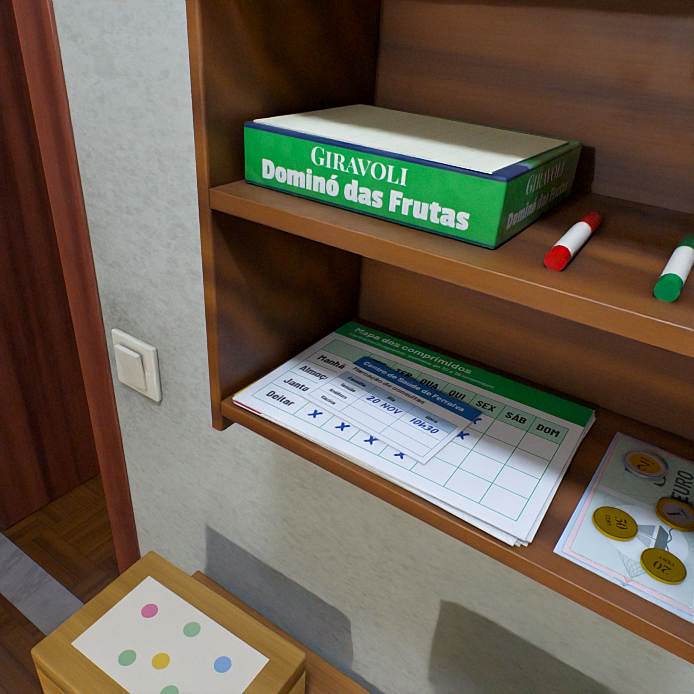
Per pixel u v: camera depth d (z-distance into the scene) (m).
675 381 0.407
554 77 0.378
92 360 0.861
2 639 1.585
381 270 0.511
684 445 0.410
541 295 0.256
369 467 0.367
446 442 0.388
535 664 0.595
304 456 0.390
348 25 0.402
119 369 0.821
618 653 0.531
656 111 0.354
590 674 0.559
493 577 0.582
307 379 0.443
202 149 0.337
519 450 0.387
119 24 0.584
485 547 0.329
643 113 0.358
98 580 1.758
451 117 0.425
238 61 0.333
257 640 0.680
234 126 0.347
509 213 0.286
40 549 1.840
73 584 1.741
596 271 0.271
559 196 0.351
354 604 0.732
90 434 2.038
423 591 0.649
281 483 0.722
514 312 0.455
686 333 0.228
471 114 0.417
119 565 1.099
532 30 0.375
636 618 0.291
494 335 0.473
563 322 0.436
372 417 0.406
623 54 0.352
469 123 0.384
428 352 0.488
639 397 0.425
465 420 0.409
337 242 0.307
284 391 0.428
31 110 1.528
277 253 0.419
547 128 0.392
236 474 0.771
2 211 1.553
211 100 0.327
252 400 0.416
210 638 0.678
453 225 0.292
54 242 1.699
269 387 0.431
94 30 0.607
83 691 0.619
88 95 0.651
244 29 0.330
